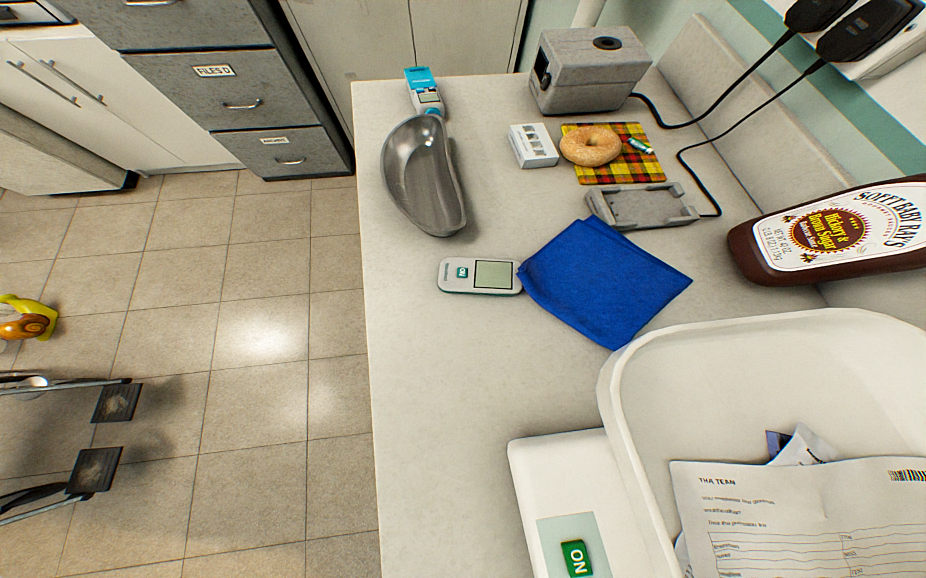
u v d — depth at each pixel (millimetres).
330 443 1016
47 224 1340
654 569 178
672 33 475
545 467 217
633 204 355
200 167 1453
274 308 1204
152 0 703
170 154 1305
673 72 454
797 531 180
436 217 354
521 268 294
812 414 216
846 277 256
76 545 893
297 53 1001
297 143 1210
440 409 271
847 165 307
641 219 347
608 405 187
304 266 1283
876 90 279
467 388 278
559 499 209
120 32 759
